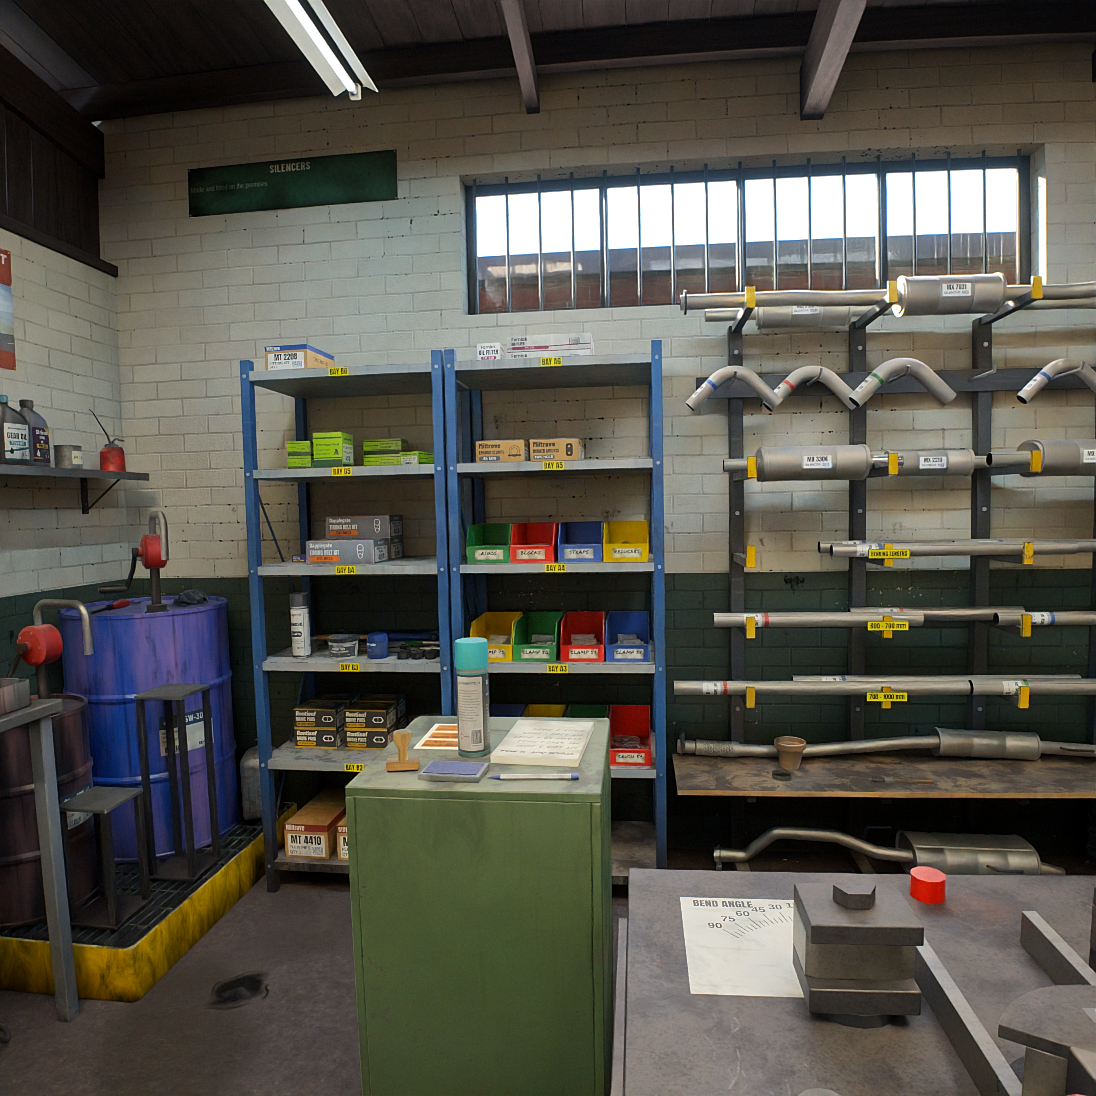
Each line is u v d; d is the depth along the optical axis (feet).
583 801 3.593
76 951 6.660
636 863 8.475
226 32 8.600
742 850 8.945
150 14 8.273
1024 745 8.535
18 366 8.314
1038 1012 1.922
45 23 8.324
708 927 2.965
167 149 9.747
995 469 8.327
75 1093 5.541
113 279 9.909
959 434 8.891
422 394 9.590
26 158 8.637
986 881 3.243
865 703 9.237
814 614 8.193
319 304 9.659
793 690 8.245
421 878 3.714
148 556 8.219
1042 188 8.650
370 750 8.890
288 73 9.132
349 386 8.856
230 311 9.801
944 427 8.905
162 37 8.641
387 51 8.977
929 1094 2.060
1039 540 8.192
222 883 8.147
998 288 7.657
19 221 8.556
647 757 8.162
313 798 9.497
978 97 8.593
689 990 2.576
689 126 8.991
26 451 7.865
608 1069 4.115
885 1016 2.353
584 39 8.709
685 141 9.009
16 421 7.744
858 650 9.012
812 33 8.109
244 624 10.084
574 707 9.212
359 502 9.783
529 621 9.202
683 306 8.079
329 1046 6.107
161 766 8.357
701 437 9.237
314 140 9.518
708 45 8.557
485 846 3.664
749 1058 2.237
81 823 7.407
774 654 9.321
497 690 9.751
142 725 7.793
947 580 9.025
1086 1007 1.929
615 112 9.076
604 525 8.189
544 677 9.669
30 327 8.485
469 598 9.557
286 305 9.709
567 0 8.226
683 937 2.903
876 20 8.329
